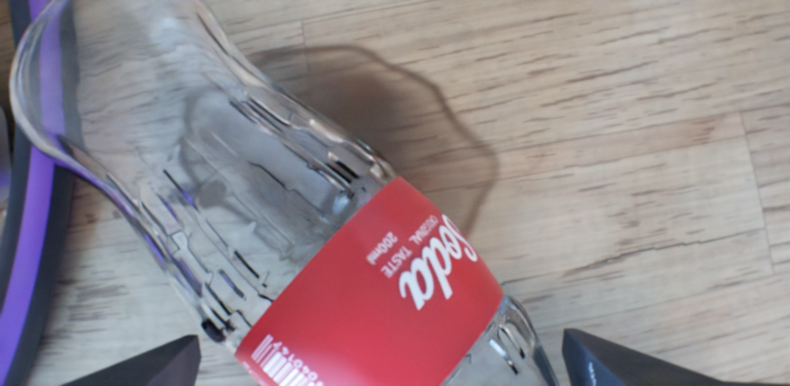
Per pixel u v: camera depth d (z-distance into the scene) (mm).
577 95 165
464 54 169
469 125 166
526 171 163
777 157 159
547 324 157
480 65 168
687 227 158
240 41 174
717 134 161
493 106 166
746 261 155
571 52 167
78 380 103
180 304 163
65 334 164
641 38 167
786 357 150
